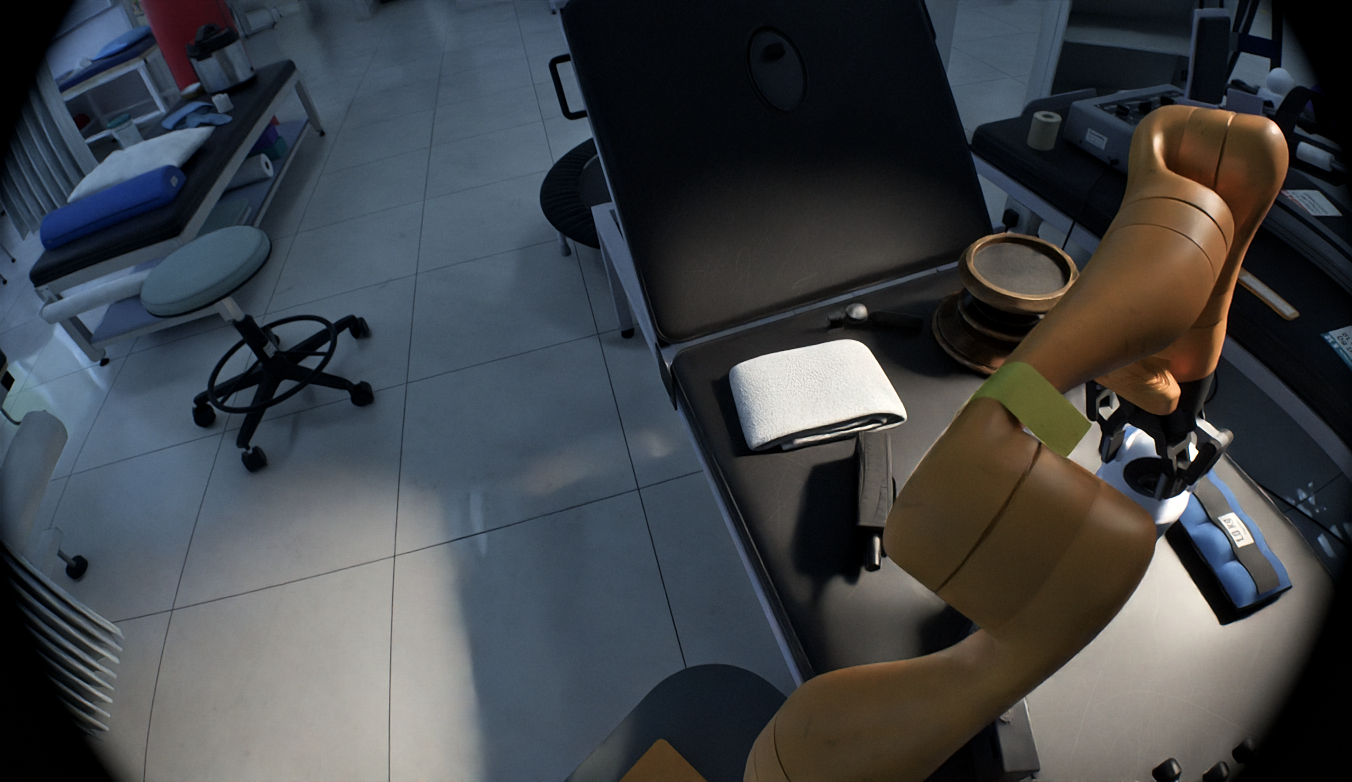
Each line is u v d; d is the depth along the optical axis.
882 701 0.322
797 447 0.872
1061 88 2.129
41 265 1.780
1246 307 0.974
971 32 3.537
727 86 1.070
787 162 1.087
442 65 4.131
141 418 1.849
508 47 4.233
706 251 1.063
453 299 2.105
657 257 1.050
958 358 0.943
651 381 1.718
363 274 2.291
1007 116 2.672
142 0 2.794
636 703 1.121
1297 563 0.642
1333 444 0.838
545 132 3.042
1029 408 0.281
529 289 2.097
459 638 1.245
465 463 1.580
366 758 1.081
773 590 0.739
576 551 1.365
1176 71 1.956
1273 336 0.926
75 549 1.485
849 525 0.776
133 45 3.606
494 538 1.411
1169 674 0.592
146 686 1.196
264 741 1.109
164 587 1.384
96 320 2.338
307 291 2.257
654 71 1.048
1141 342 0.306
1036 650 0.248
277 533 1.477
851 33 1.105
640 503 1.437
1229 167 0.339
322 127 3.431
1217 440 0.448
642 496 1.450
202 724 1.135
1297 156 0.923
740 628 1.203
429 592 1.327
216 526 1.508
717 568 1.300
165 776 1.049
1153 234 0.316
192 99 2.906
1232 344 1.009
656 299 1.051
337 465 1.620
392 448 1.644
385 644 1.247
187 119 2.380
